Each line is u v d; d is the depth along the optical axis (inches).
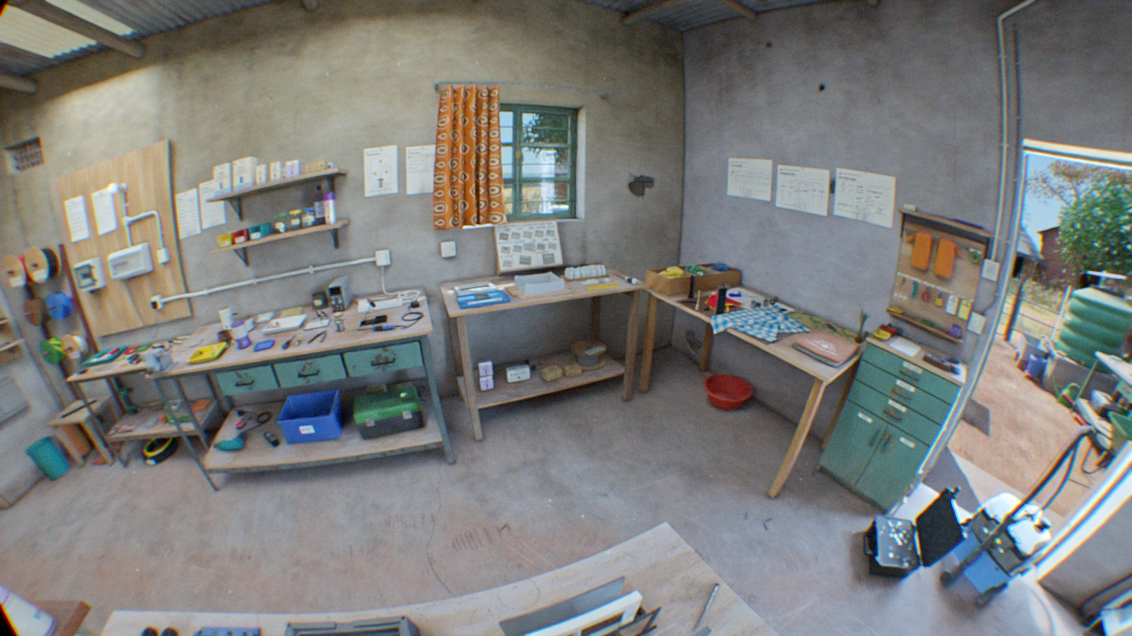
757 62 71.32
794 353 55.75
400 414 67.36
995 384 76.20
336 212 68.15
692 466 72.02
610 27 81.17
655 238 112.31
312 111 56.37
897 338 50.73
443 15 61.62
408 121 69.19
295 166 53.61
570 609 13.59
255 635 7.97
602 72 85.81
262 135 51.49
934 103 33.99
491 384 87.96
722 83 84.67
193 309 52.18
